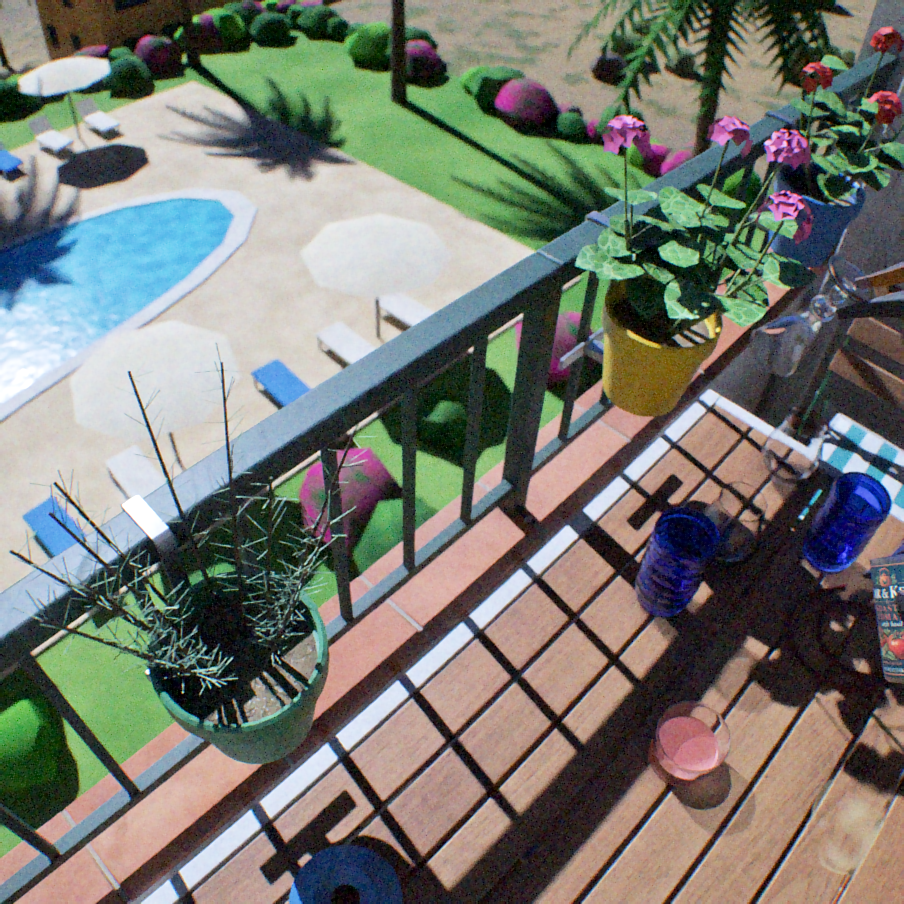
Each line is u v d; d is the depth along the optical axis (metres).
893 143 1.068
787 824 0.800
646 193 0.877
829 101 1.110
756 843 0.787
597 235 0.928
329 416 0.710
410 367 0.762
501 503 1.209
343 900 0.742
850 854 0.775
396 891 0.711
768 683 0.918
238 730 0.584
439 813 0.808
